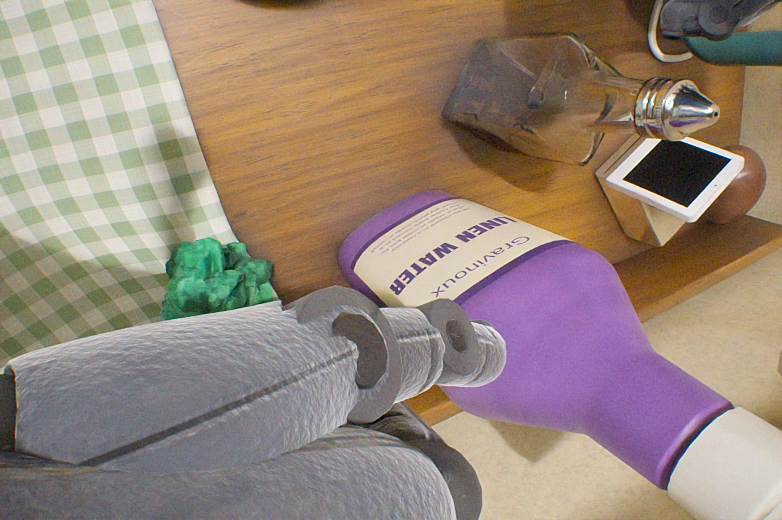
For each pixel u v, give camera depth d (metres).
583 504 0.250
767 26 0.386
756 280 0.409
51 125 0.210
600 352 0.155
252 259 0.263
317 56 0.253
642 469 0.136
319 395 0.057
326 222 0.292
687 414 0.128
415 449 0.066
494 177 0.332
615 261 0.422
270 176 0.267
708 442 0.120
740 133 0.437
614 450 0.145
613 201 0.379
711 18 0.160
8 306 0.231
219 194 0.259
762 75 0.410
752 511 0.104
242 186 0.263
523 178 0.343
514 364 0.167
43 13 0.191
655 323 0.382
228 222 0.267
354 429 0.062
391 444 0.062
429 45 0.276
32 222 0.222
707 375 0.318
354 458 0.054
